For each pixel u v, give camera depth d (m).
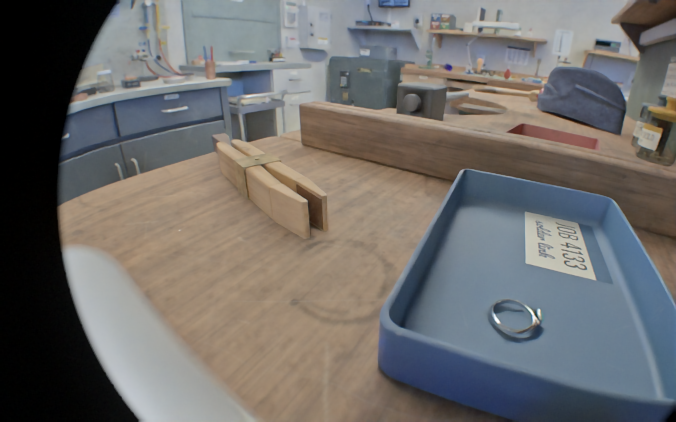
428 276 0.153
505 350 0.116
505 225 0.209
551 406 0.083
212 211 0.202
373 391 0.101
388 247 0.181
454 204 0.220
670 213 0.209
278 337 0.118
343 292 0.145
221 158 0.249
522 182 0.226
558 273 0.163
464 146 0.265
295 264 0.160
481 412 0.097
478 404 0.094
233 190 0.234
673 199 0.205
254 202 0.215
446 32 2.654
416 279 0.137
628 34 0.906
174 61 1.626
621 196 0.222
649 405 0.071
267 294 0.139
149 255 0.153
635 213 0.221
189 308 0.125
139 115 1.087
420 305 0.136
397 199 0.242
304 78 2.191
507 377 0.084
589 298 0.146
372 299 0.142
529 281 0.156
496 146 0.253
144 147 1.139
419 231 0.200
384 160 0.308
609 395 0.075
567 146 0.246
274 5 2.120
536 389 0.082
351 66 2.693
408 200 0.242
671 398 0.088
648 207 0.215
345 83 2.748
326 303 0.137
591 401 0.077
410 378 0.100
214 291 0.136
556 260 0.174
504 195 0.235
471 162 0.268
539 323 0.125
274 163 0.222
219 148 0.247
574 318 0.133
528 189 0.226
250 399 0.093
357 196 0.241
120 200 0.203
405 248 0.182
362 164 0.310
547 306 0.140
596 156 0.224
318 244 0.178
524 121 0.631
